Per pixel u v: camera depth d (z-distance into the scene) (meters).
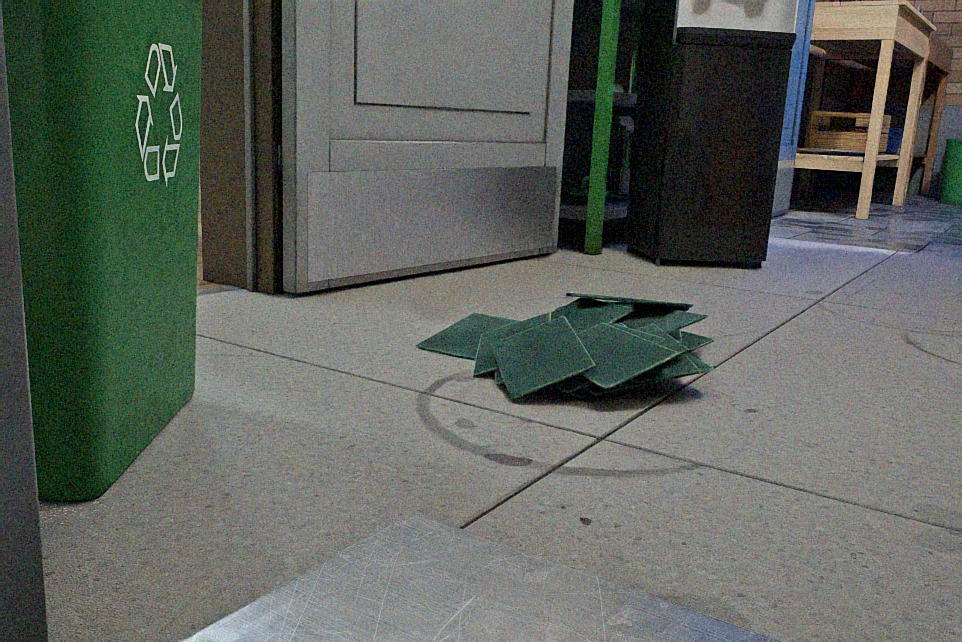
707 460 0.963
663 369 1.168
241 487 0.839
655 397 1.178
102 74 0.721
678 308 1.412
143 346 0.879
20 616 0.445
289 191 1.639
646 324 1.318
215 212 1.760
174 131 0.922
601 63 2.312
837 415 1.138
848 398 1.214
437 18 1.850
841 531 0.806
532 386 1.127
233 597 0.651
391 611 0.447
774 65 2.174
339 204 1.719
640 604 0.464
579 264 2.248
